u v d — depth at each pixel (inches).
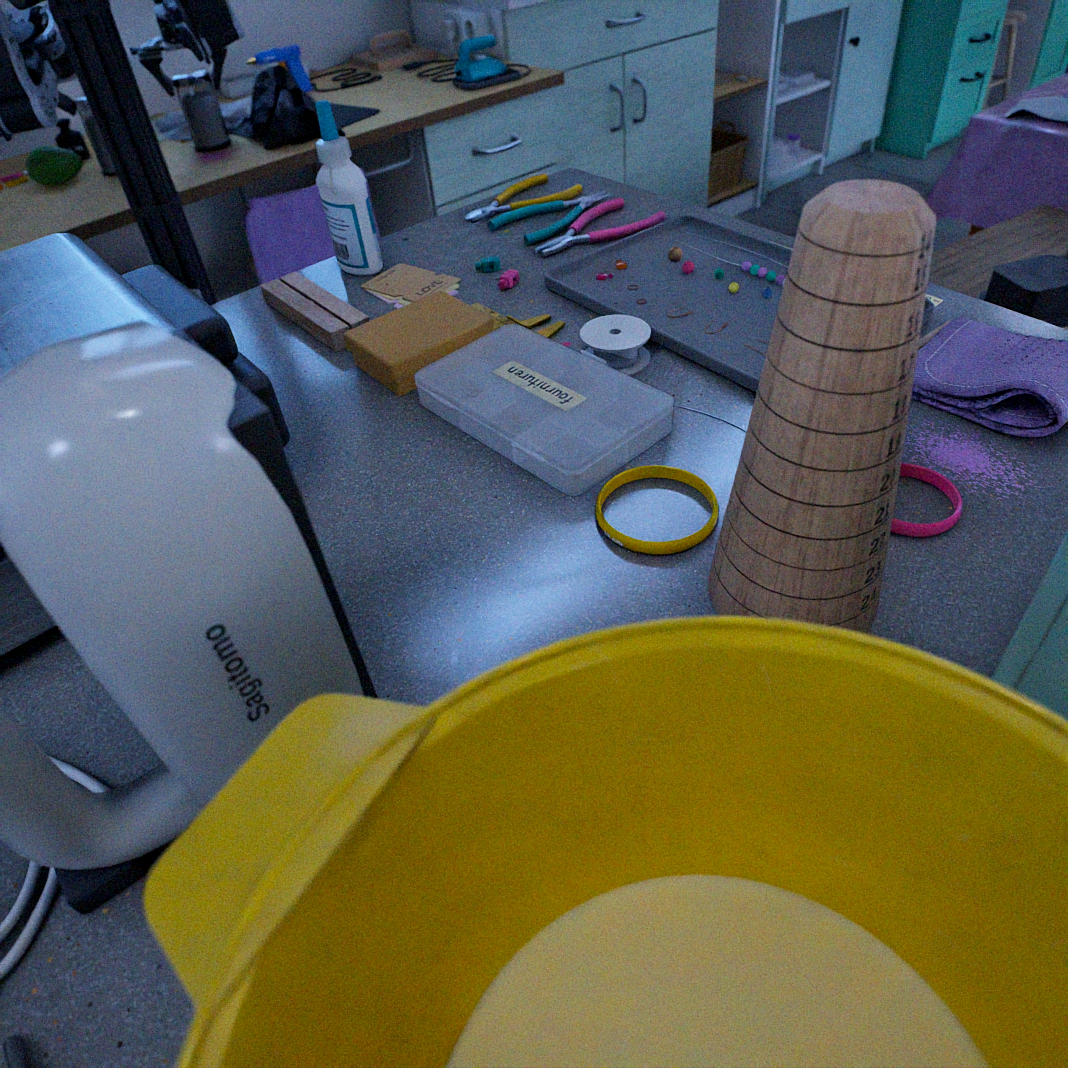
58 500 7.28
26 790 9.47
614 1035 8.49
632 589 15.19
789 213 115.05
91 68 42.13
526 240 27.20
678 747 8.87
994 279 39.97
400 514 17.36
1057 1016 7.33
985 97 134.30
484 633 14.69
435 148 66.01
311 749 7.25
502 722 7.88
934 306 22.12
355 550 16.62
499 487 17.76
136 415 7.56
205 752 9.64
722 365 20.01
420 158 66.83
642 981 8.87
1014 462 16.99
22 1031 10.15
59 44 49.42
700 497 16.97
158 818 11.27
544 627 14.68
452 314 21.80
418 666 14.24
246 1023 5.88
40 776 9.68
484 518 17.03
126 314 15.41
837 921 9.16
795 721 8.36
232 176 55.33
